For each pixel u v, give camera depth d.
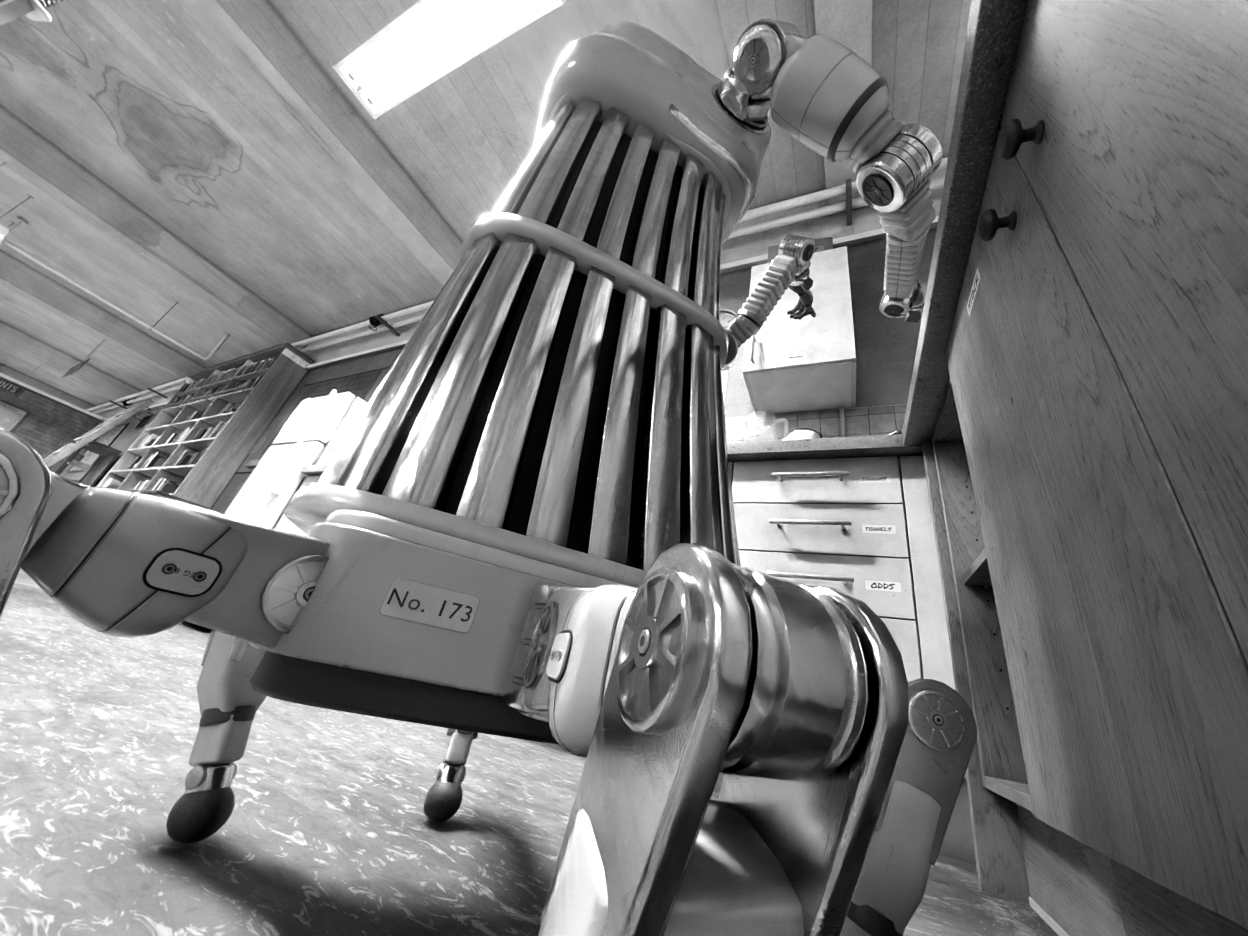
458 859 0.448
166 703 0.746
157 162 3.435
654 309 0.497
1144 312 0.268
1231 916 0.206
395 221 3.218
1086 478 0.344
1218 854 0.216
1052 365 0.392
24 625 1.082
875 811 0.096
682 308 0.488
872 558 1.010
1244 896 0.199
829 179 2.433
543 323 0.403
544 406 0.394
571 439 0.369
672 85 0.622
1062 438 0.380
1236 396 0.205
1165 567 0.258
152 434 5.147
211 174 3.461
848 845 0.094
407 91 2.198
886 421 1.775
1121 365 0.294
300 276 4.394
